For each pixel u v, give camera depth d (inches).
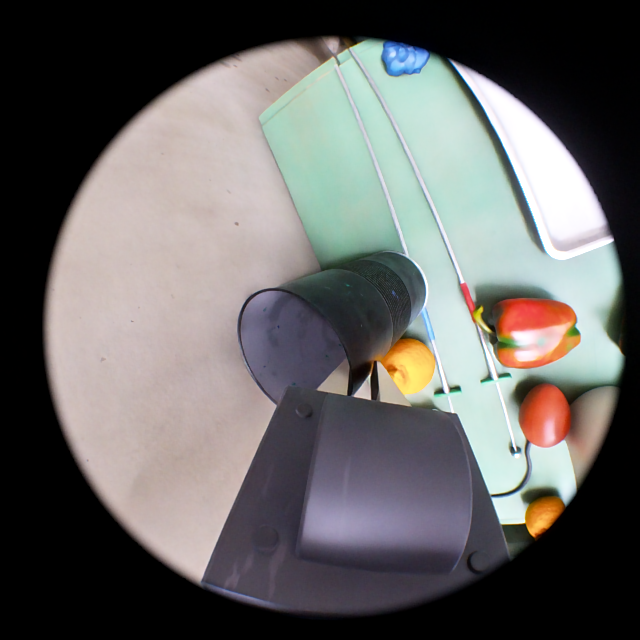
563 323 8.14
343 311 6.20
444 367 13.32
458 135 9.44
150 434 5.80
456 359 12.89
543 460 12.53
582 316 9.67
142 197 6.90
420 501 1.99
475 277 11.18
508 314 8.87
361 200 12.14
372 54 9.35
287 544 2.09
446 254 11.38
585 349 9.99
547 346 8.39
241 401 8.27
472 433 13.92
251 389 8.72
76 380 4.74
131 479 5.13
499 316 9.17
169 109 8.09
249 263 10.07
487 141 9.07
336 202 12.69
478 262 10.91
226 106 10.92
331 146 11.76
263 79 14.46
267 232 11.44
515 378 11.87
